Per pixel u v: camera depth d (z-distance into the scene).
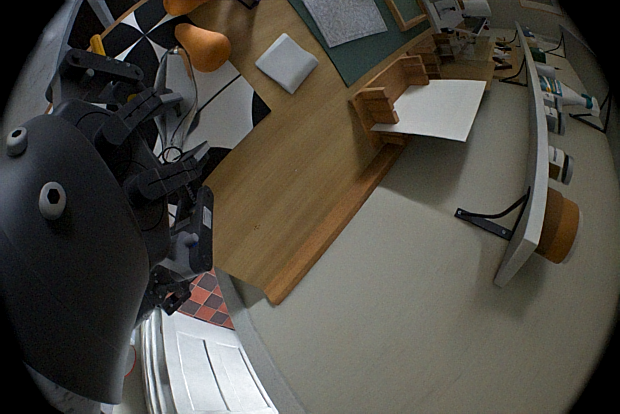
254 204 0.400
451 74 0.498
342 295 0.403
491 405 0.114
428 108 0.402
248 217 0.402
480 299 0.240
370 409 0.226
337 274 0.440
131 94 0.068
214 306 1.442
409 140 0.540
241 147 0.343
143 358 0.668
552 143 0.231
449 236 0.339
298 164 0.424
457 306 0.260
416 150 0.513
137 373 0.583
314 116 0.401
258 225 0.422
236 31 0.243
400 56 0.462
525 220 0.148
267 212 0.423
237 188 0.368
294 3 0.260
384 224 0.446
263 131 0.355
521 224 0.172
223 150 0.324
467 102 0.332
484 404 0.124
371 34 0.378
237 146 0.339
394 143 0.503
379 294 0.360
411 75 0.488
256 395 1.033
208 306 1.409
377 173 0.511
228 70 0.270
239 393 0.953
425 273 0.330
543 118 0.149
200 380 0.836
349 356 0.314
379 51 0.417
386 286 0.361
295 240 0.493
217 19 0.213
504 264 0.199
